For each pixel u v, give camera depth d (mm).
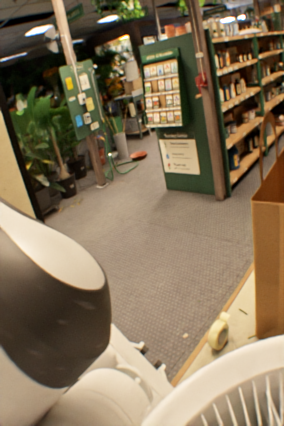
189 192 3582
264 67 4283
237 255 2374
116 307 2204
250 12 9895
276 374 169
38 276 156
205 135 3105
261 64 3923
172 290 2220
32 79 7591
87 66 3935
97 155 4304
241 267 2240
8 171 1272
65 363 157
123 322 2057
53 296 155
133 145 6093
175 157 3498
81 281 172
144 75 3238
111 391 244
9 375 153
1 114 1209
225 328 620
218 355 611
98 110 4186
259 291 561
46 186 3947
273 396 182
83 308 165
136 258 2686
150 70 3158
